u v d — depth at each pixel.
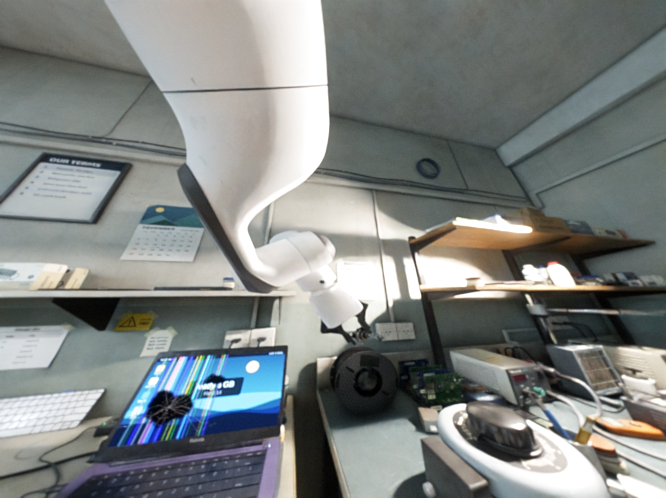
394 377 0.533
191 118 0.107
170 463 0.313
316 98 0.113
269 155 0.123
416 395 0.555
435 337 0.741
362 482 0.309
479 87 1.198
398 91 1.218
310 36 0.091
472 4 0.856
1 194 0.676
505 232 0.760
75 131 0.864
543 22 0.914
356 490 0.296
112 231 0.718
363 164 1.213
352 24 0.917
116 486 0.277
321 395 0.582
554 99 1.275
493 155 1.654
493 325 0.909
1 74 0.908
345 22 0.910
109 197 0.761
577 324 1.029
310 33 0.090
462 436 0.289
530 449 0.256
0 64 0.931
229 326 0.668
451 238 0.835
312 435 0.592
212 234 0.173
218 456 0.327
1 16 0.883
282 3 0.076
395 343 0.770
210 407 0.388
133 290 0.510
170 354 0.449
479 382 0.611
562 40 0.980
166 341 0.611
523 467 0.237
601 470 0.305
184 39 0.077
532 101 1.287
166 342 0.610
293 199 0.970
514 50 1.018
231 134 0.109
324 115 0.128
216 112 0.100
